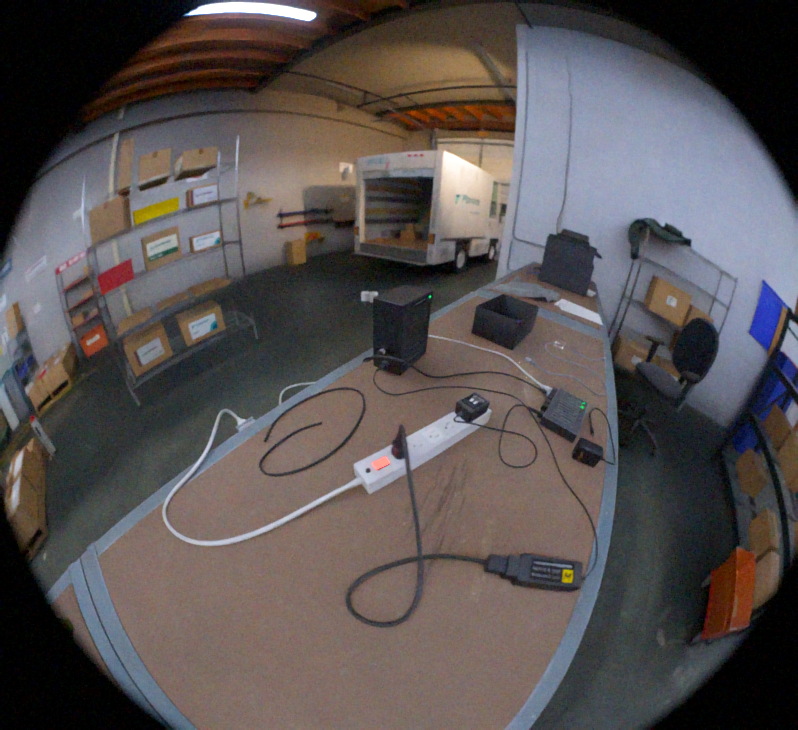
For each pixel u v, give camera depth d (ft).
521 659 0.657
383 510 1.360
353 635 0.786
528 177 7.457
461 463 1.655
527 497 1.443
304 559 1.071
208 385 6.377
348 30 3.814
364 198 14.524
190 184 9.416
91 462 3.184
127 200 3.018
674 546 2.881
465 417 1.779
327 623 0.817
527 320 2.959
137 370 5.059
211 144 8.805
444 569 1.096
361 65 7.921
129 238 7.672
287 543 1.125
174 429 4.898
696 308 5.060
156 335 5.392
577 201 6.910
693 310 5.064
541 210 7.905
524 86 5.027
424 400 2.137
